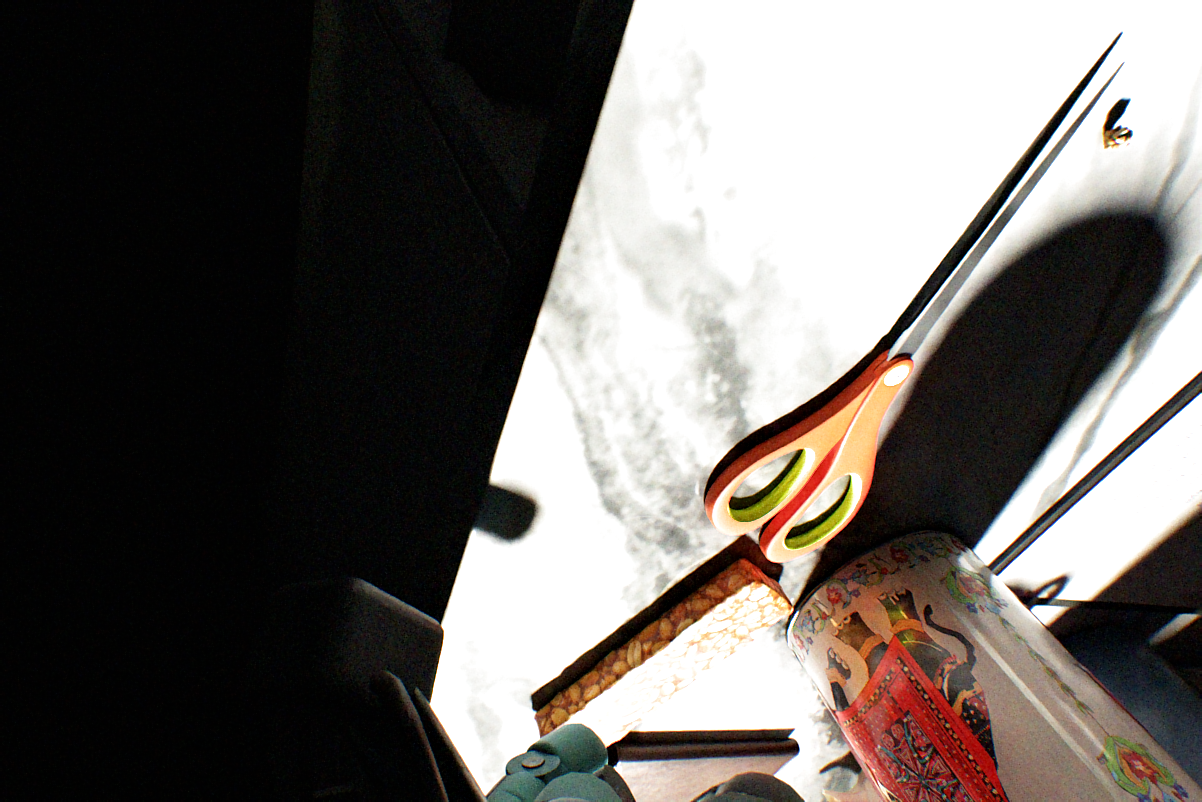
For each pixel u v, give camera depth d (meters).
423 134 0.407
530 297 0.208
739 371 0.244
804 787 0.532
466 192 0.337
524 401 0.220
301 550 0.829
